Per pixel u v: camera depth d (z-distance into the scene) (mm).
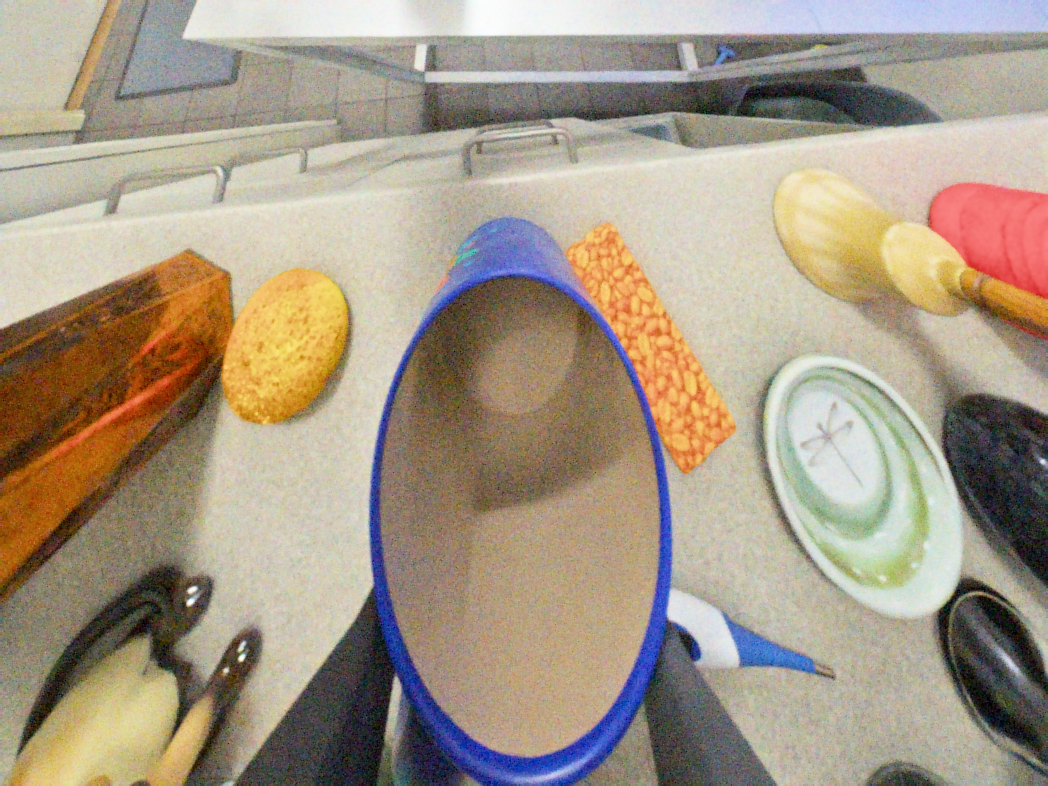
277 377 169
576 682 67
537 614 78
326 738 53
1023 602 154
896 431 168
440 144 643
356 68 559
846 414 174
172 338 172
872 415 172
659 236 215
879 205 217
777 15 279
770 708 145
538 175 233
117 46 1230
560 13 287
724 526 166
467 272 104
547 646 73
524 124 479
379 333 201
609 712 62
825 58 562
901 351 189
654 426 80
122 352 153
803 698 146
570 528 92
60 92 1133
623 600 73
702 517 167
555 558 87
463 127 1070
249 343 175
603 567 80
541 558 88
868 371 170
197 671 155
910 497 160
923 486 159
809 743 141
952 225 198
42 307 212
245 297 210
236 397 167
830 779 138
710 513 168
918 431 162
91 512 137
